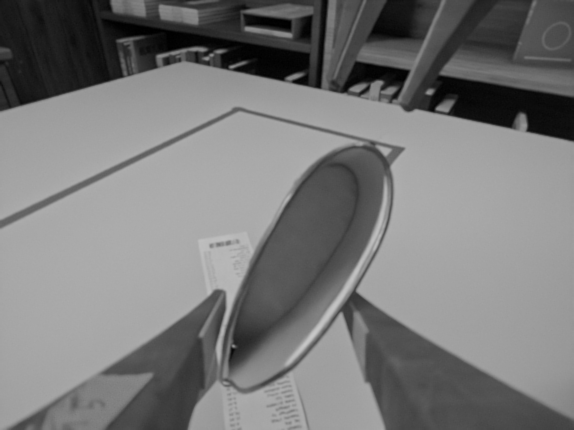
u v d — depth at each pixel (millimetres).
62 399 72
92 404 69
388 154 665
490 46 1092
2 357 317
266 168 605
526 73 868
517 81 841
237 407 290
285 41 1063
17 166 578
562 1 850
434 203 540
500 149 702
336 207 166
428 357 87
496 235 484
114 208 498
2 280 387
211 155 635
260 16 1193
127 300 372
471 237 478
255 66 1352
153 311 362
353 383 310
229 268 414
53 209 491
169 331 105
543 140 745
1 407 283
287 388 304
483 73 865
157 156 624
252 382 135
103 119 743
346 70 171
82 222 471
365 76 1310
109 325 347
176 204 512
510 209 535
